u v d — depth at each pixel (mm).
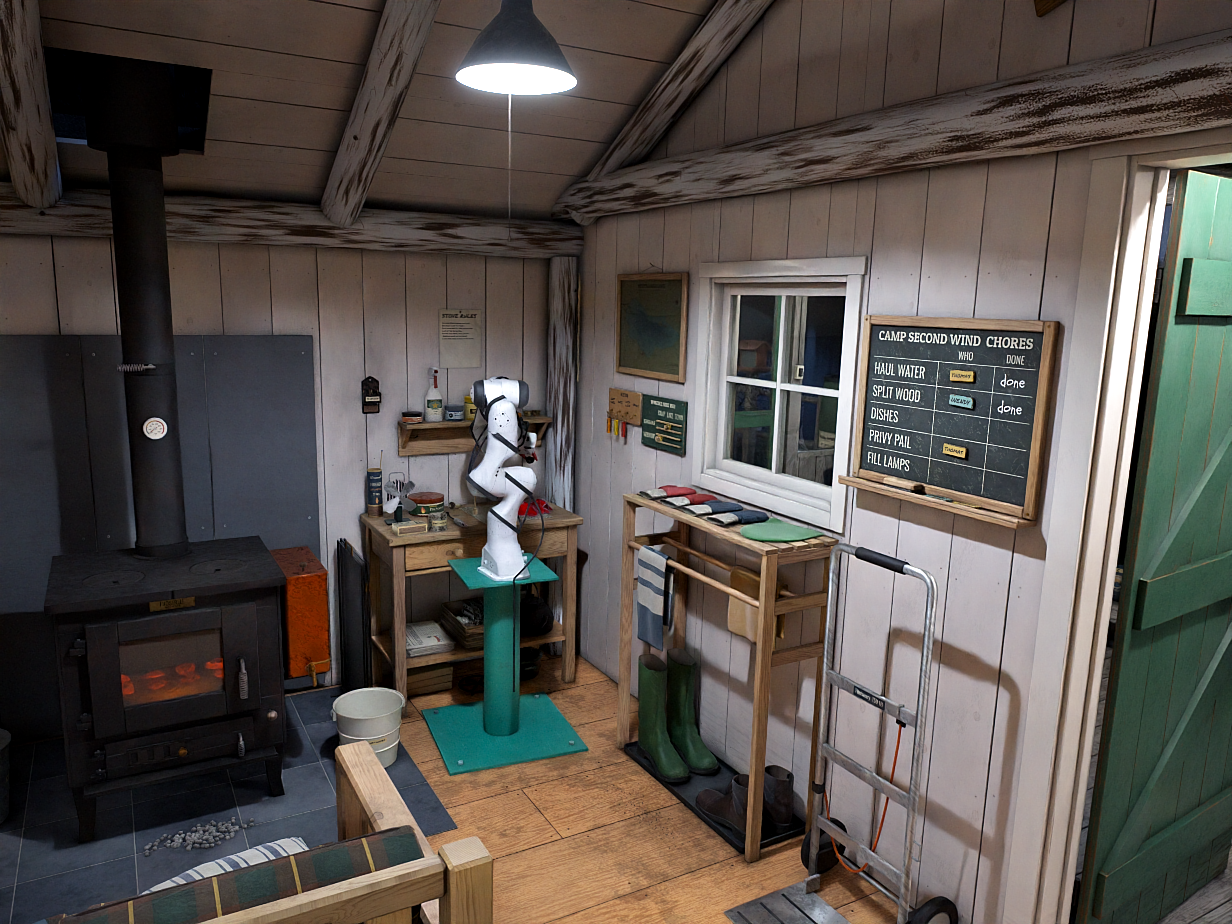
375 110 2809
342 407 3659
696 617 3349
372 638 3803
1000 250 2116
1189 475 2104
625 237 3605
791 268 2738
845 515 2622
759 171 2641
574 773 3173
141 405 2862
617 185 3361
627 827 2855
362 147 2972
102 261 3159
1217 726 2465
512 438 3217
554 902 2491
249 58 2675
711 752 3295
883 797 2573
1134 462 2216
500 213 3820
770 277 2845
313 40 2657
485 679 3393
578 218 3741
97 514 3261
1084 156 1922
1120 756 2145
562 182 3683
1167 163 1809
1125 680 2091
